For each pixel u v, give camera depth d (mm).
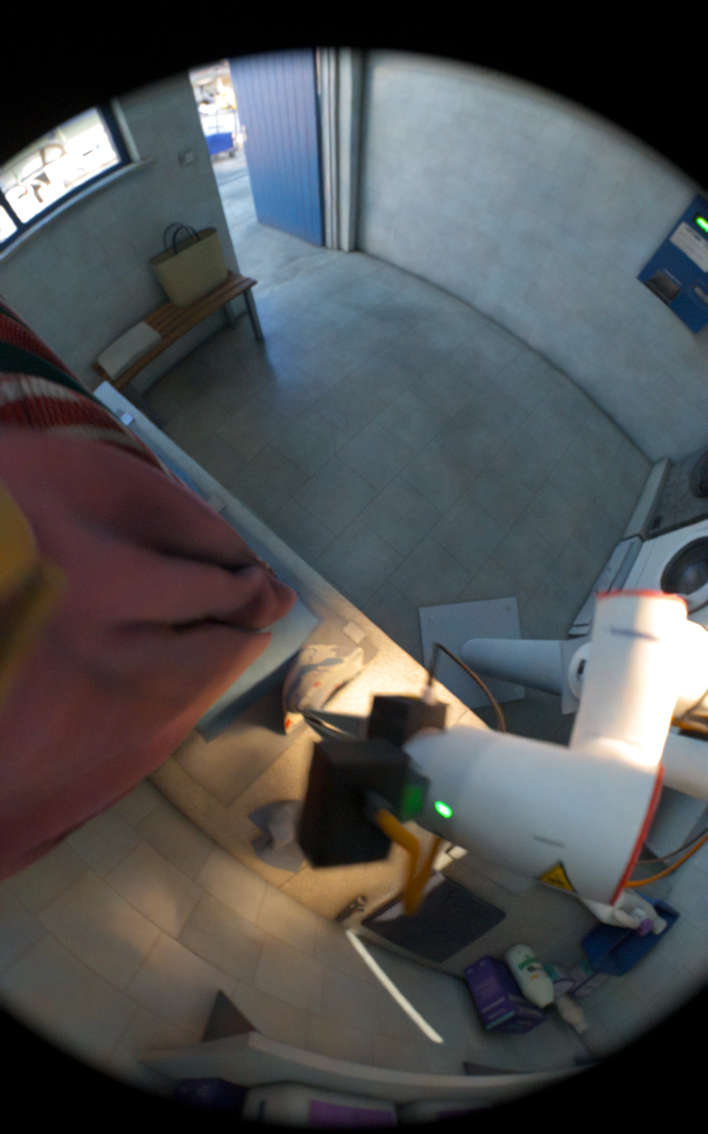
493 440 1693
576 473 1675
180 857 509
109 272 946
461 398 1725
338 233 1763
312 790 156
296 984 360
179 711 439
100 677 199
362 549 1619
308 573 695
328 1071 98
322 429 1696
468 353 1771
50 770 194
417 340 1779
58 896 248
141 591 141
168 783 641
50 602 77
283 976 367
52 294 810
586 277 1077
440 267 1682
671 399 1240
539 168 648
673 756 362
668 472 1524
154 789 630
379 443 1685
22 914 178
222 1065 95
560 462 1682
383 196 1337
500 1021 324
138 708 324
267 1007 280
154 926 323
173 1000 212
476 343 1784
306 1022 276
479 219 1170
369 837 148
